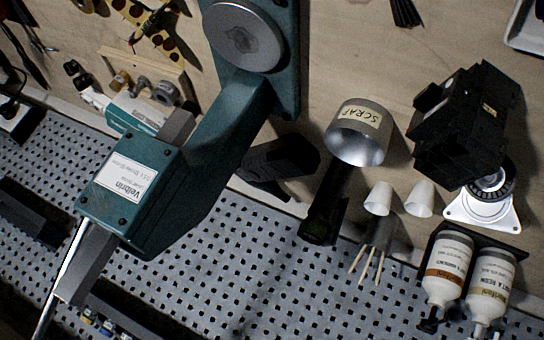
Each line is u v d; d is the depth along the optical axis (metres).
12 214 0.859
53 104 1.051
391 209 0.671
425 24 0.336
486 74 0.327
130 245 0.341
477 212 0.434
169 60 0.602
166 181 0.333
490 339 0.639
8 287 0.774
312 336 0.680
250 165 0.674
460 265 0.578
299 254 0.756
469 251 0.592
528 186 0.444
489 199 0.408
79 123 0.971
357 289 0.712
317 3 0.376
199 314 0.744
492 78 0.327
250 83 0.479
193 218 0.436
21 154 0.944
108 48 0.648
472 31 0.317
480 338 0.643
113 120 0.783
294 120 0.540
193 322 0.712
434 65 0.370
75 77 0.855
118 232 0.303
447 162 0.340
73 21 0.637
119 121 0.770
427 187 0.538
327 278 0.728
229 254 0.770
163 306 0.757
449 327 0.683
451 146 0.320
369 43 0.388
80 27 0.644
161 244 0.385
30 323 0.733
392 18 0.349
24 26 0.750
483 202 0.412
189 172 0.368
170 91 0.631
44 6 0.638
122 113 0.758
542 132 0.366
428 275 0.592
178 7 0.462
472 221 0.446
